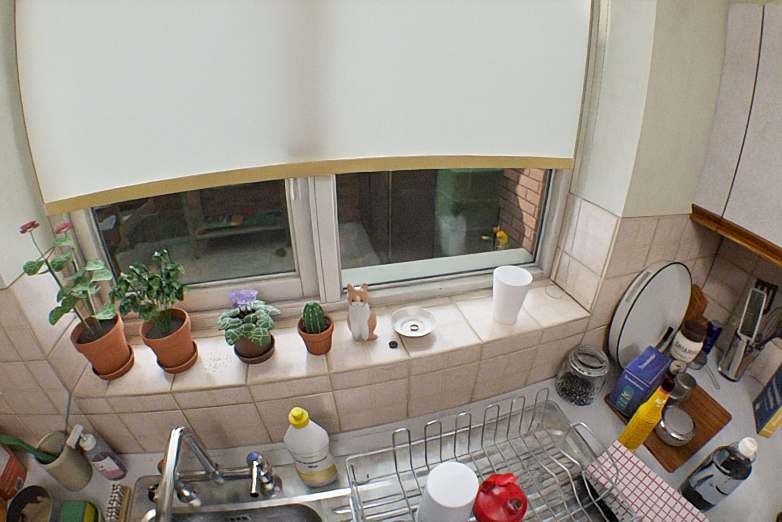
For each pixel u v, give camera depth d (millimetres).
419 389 709
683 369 788
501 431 714
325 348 641
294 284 731
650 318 869
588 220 768
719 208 675
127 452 549
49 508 363
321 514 530
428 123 609
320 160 579
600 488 536
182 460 573
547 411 760
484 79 597
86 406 467
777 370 626
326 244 692
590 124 713
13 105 317
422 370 683
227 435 610
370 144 595
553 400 794
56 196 422
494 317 766
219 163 522
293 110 524
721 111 613
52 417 447
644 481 509
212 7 396
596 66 650
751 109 534
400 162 625
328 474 565
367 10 478
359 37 498
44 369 403
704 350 894
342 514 535
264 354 606
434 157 641
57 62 326
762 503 438
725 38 537
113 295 438
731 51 535
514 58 591
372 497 573
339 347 671
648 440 647
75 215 489
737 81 547
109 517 389
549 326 752
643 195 670
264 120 515
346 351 662
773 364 722
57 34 303
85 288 438
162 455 571
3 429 404
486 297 850
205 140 495
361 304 640
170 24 384
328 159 584
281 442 659
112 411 493
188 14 387
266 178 559
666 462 586
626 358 895
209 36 418
